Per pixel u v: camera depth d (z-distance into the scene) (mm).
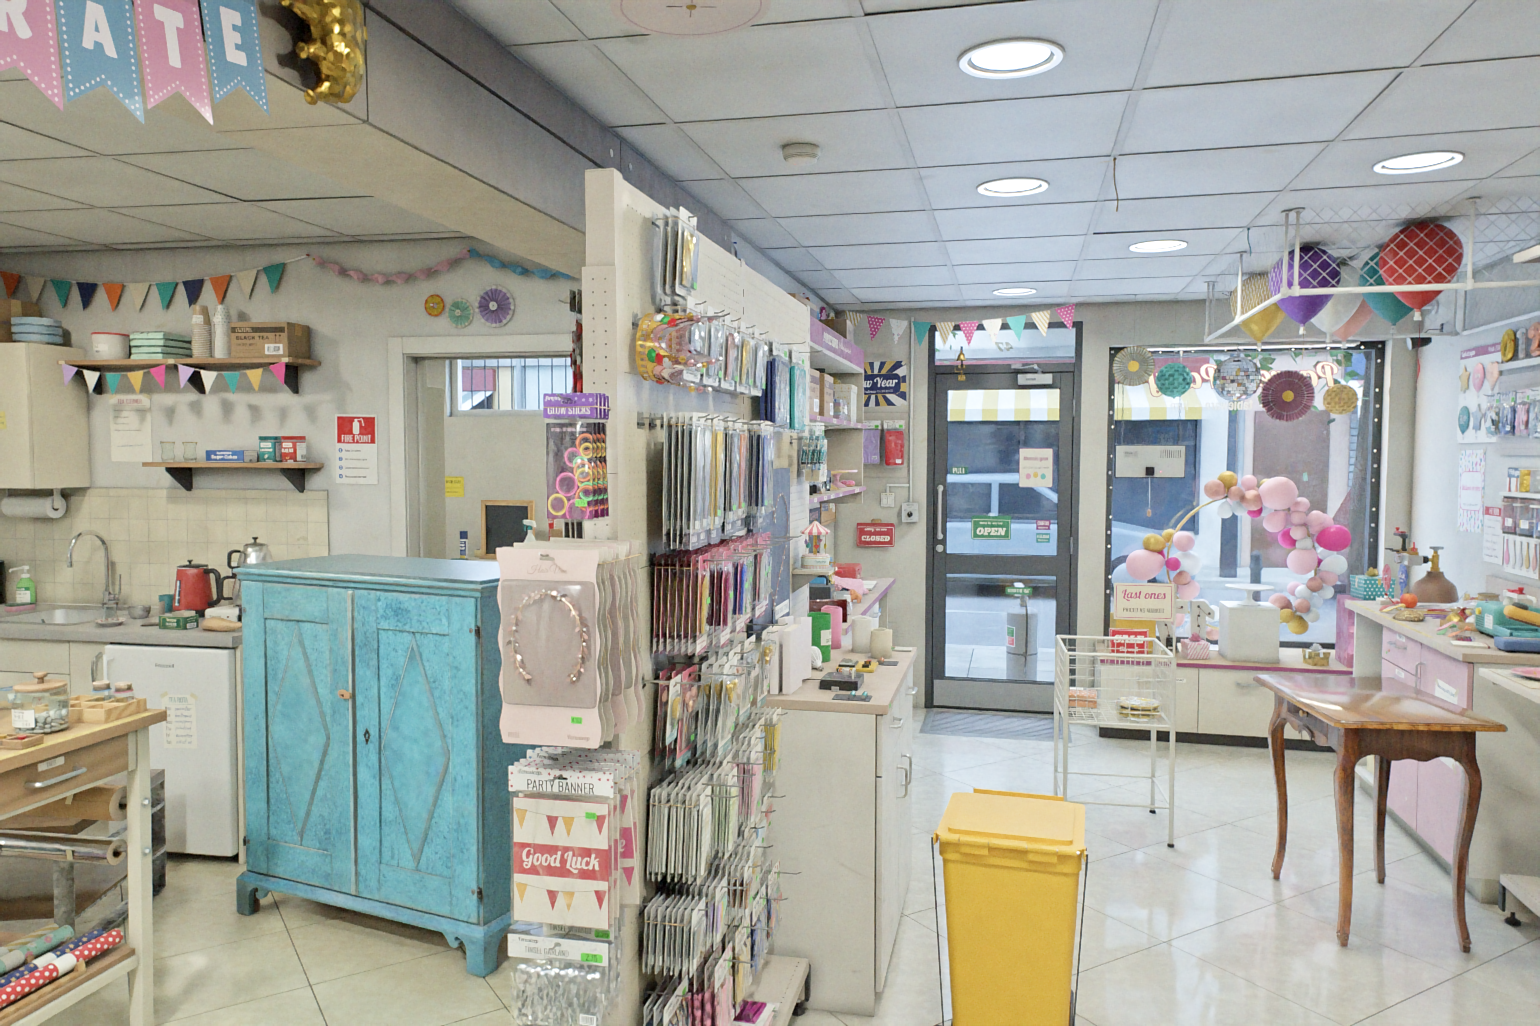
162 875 4048
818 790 3112
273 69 1678
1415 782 4407
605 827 1928
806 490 4013
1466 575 5408
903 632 6828
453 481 7454
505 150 2419
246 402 4799
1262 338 5416
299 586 3629
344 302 4667
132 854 2981
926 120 2915
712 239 4013
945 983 3307
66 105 2870
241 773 4250
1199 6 2190
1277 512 6243
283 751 3704
